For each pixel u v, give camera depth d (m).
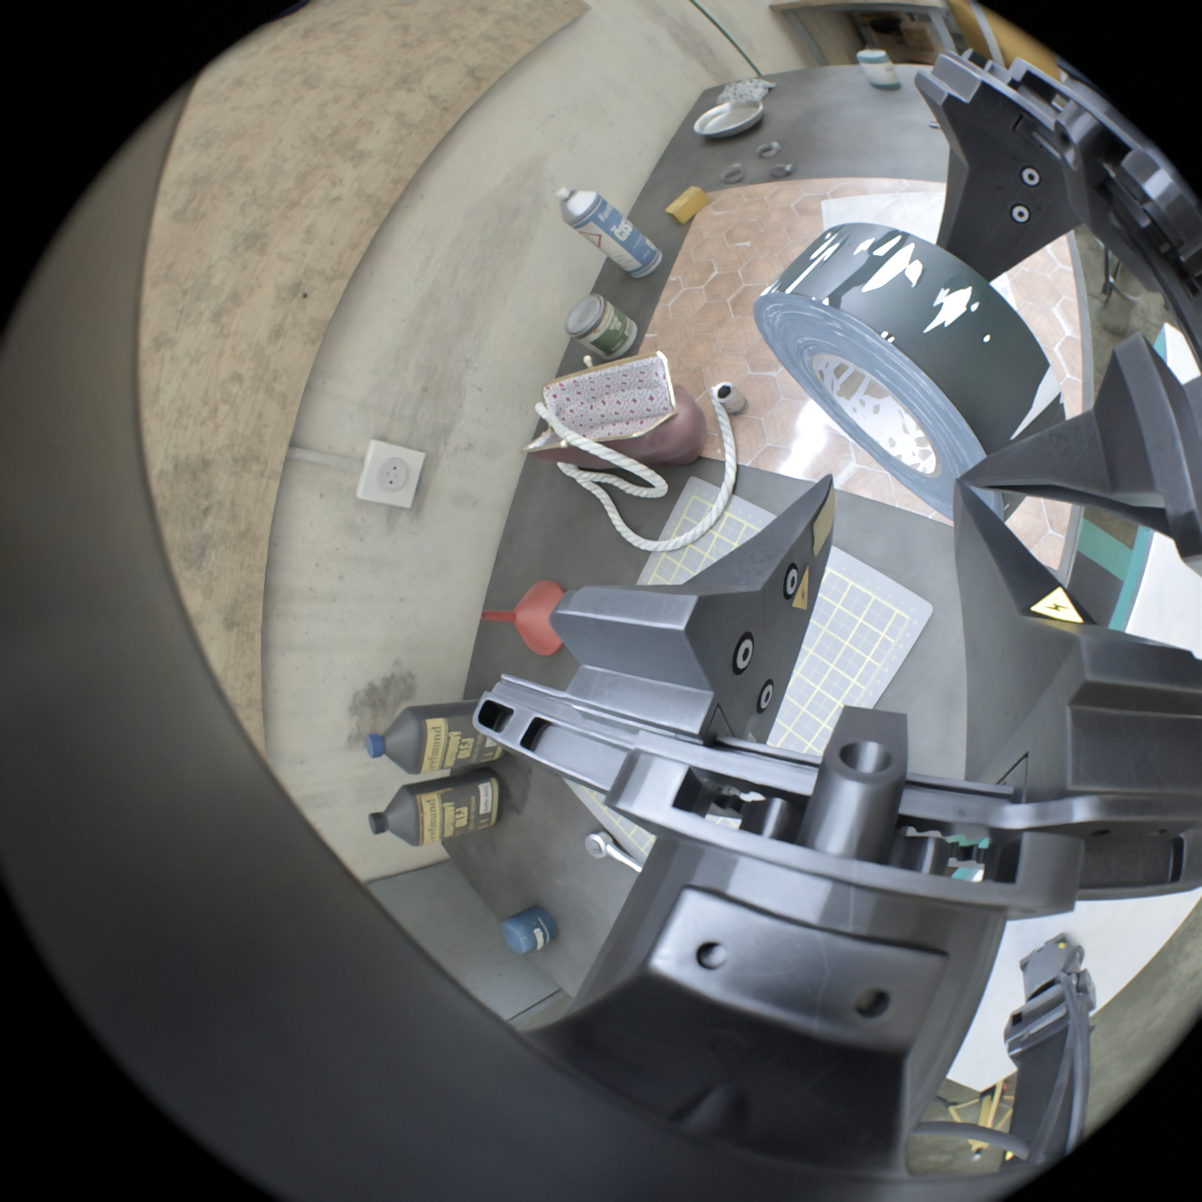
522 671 0.649
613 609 0.065
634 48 0.323
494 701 0.100
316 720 0.558
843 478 0.371
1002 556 0.061
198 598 0.343
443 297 0.467
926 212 0.274
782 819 0.050
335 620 0.543
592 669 0.082
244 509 0.365
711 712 0.068
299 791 0.555
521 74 0.280
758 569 0.081
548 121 0.380
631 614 0.062
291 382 0.352
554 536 0.617
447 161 0.337
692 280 0.484
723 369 0.454
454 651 0.740
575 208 0.401
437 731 0.542
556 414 0.520
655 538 0.506
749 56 0.454
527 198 0.459
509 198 0.440
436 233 0.403
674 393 0.402
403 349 0.466
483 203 0.419
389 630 0.623
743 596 0.071
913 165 0.264
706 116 0.432
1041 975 0.144
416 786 0.571
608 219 0.428
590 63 0.319
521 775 0.645
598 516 0.565
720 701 0.071
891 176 0.290
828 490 0.102
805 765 0.063
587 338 0.514
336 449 0.457
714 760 0.057
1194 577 0.129
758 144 0.406
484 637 0.720
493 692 0.101
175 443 0.259
